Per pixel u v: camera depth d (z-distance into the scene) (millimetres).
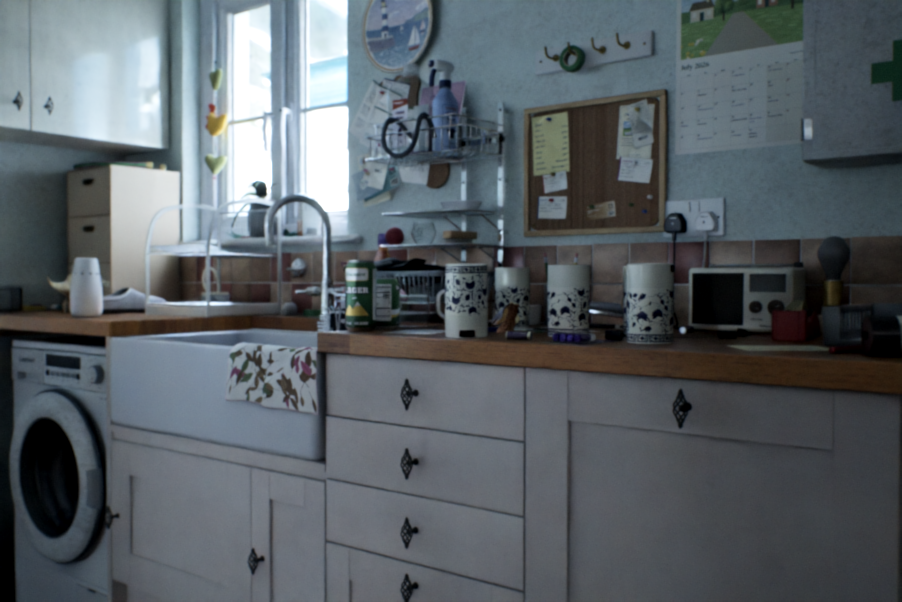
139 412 2249
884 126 1624
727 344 1501
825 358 1231
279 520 1964
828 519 1247
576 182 2184
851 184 1802
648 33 2053
